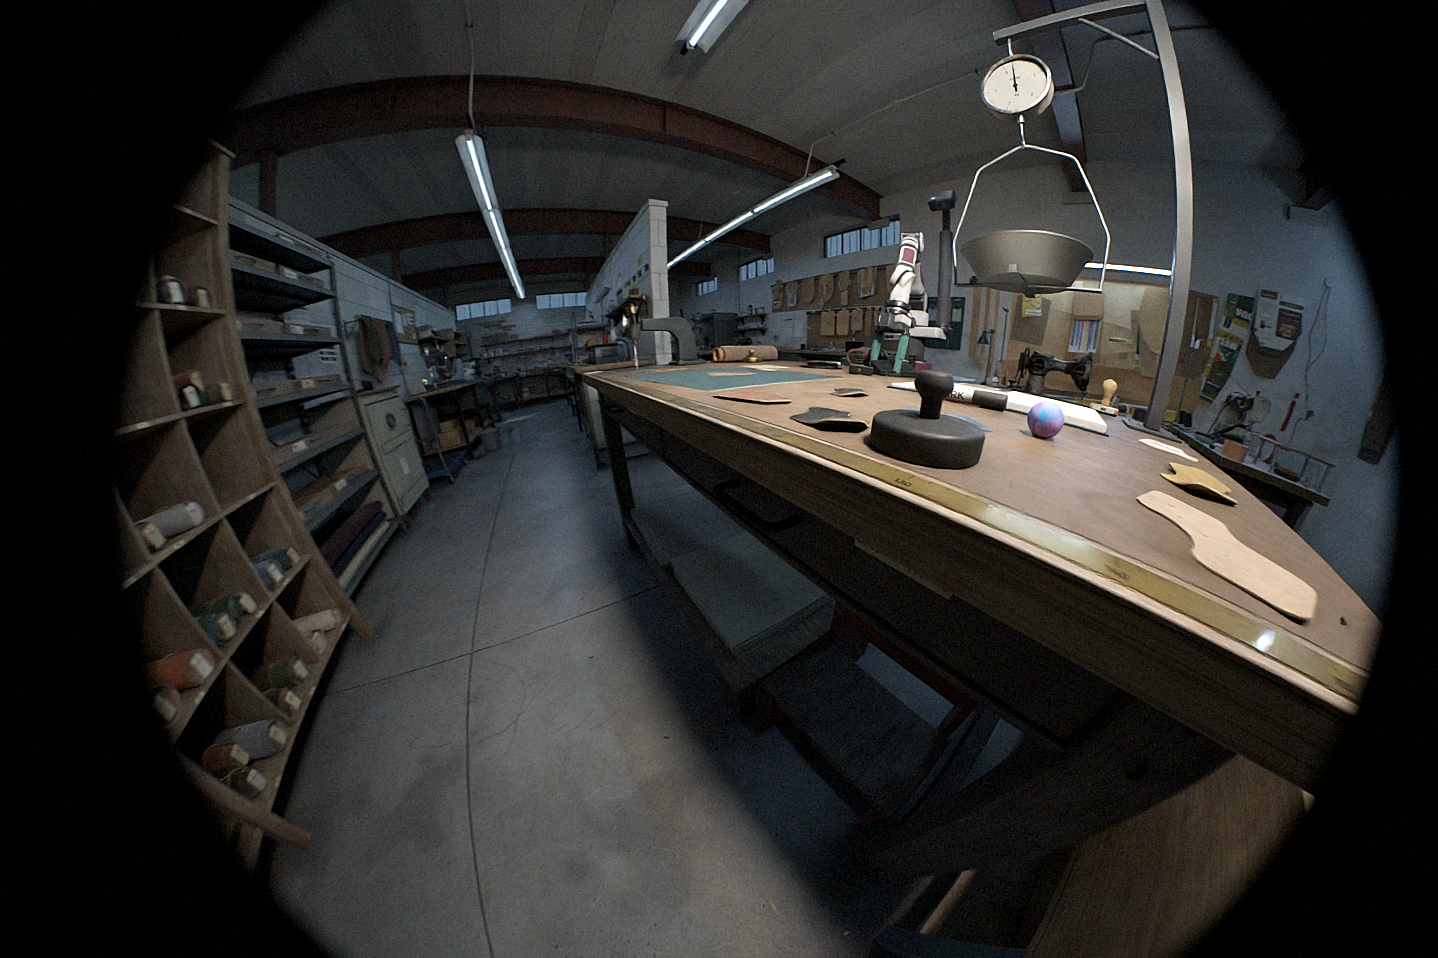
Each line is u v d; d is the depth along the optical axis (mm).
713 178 2686
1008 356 2504
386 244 1772
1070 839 88
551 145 1635
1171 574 62
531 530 1582
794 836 448
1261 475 411
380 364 1667
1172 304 233
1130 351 1556
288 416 729
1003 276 426
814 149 2118
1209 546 66
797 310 4725
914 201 2674
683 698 785
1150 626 53
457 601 1015
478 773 467
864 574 244
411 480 1604
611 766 577
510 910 216
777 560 996
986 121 1280
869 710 534
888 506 140
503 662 805
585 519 1717
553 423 4252
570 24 616
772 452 206
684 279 7605
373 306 1565
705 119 1668
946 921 192
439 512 1717
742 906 313
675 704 765
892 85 1188
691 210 3506
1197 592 51
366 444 1158
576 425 4024
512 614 1009
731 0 521
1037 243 333
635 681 824
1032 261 359
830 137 1909
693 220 3840
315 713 367
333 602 599
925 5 535
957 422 177
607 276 3378
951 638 184
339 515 1021
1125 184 1067
